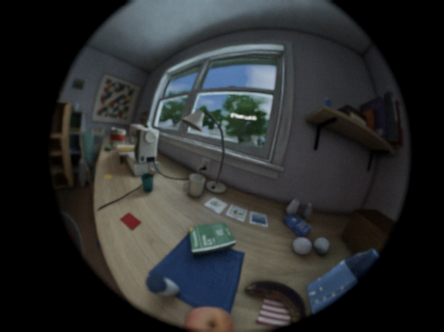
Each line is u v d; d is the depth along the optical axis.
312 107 0.404
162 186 0.386
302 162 0.449
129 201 0.200
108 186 0.181
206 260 0.134
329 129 0.369
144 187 0.289
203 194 0.444
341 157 0.338
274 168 0.477
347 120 0.199
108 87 0.595
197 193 0.402
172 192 0.374
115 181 0.232
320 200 0.393
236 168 0.599
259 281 0.078
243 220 0.318
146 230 0.147
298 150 0.457
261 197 0.536
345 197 0.306
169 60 0.976
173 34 0.498
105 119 0.780
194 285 0.063
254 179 0.559
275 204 0.470
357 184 0.263
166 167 0.613
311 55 0.328
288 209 0.384
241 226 0.285
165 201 0.300
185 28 0.447
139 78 1.142
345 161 0.323
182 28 0.437
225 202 0.423
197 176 0.463
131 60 0.689
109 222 0.084
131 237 0.099
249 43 0.497
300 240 0.174
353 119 0.178
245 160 0.536
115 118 0.992
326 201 0.373
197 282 0.072
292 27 0.283
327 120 0.299
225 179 0.630
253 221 0.318
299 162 0.456
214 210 0.346
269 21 0.311
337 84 0.291
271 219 0.338
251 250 0.184
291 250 0.168
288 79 0.434
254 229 0.275
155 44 0.574
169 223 0.212
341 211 0.306
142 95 1.359
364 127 0.147
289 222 0.291
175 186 0.431
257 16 0.287
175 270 0.083
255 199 0.502
